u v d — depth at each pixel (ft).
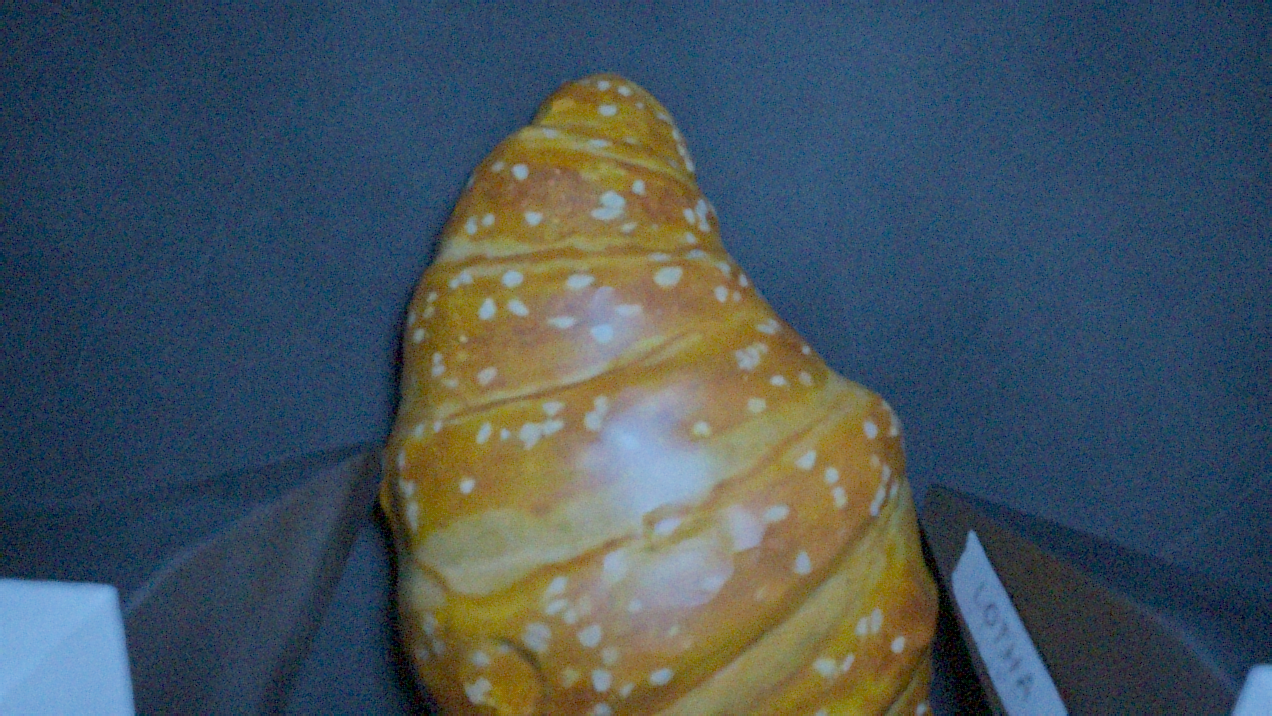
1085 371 0.492
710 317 0.376
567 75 0.478
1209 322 0.490
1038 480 0.496
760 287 0.487
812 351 0.412
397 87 0.478
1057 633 0.274
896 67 0.478
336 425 0.492
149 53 0.476
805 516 0.336
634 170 0.397
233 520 0.245
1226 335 0.490
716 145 0.481
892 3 0.476
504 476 0.342
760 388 0.357
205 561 0.224
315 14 0.475
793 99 0.479
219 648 0.237
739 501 0.329
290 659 0.292
